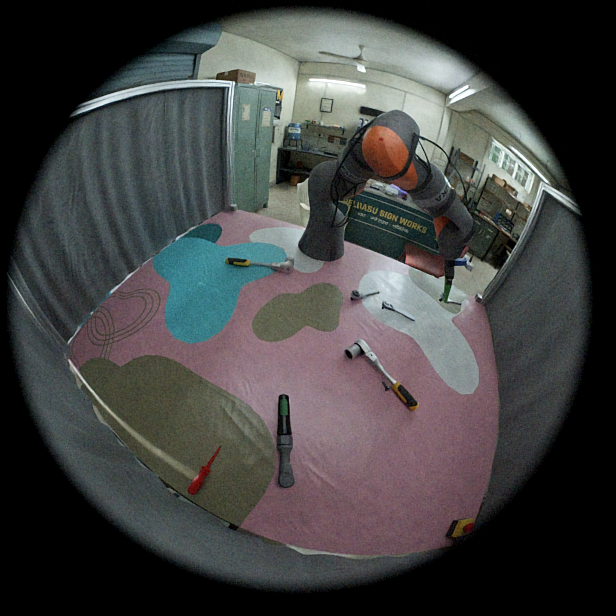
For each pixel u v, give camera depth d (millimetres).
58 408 169
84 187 390
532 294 532
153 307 705
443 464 418
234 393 549
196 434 451
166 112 537
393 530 278
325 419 528
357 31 735
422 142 2875
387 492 379
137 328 632
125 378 502
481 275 2911
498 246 3368
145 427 423
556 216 318
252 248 1011
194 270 865
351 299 843
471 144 2337
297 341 692
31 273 251
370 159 424
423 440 484
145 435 407
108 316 637
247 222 1185
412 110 2479
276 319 742
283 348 669
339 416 537
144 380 517
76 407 283
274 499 364
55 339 398
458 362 684
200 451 421
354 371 638
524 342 526
